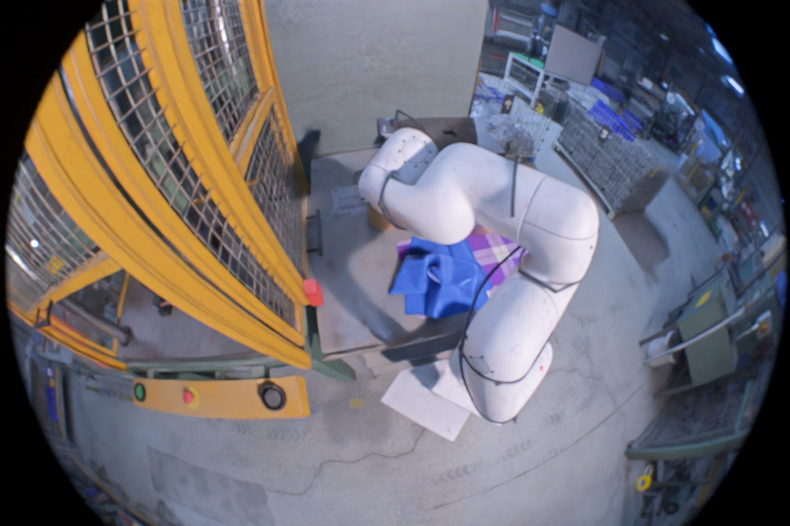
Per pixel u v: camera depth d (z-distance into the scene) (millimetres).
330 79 634
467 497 895
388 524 812
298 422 1115
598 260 1670
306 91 647
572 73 2433
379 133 400
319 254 620
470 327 240
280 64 534
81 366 402
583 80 2516
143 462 684
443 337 875
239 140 311
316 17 433
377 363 826
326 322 554
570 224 171
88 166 55
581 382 1193
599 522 561
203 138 181
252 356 540
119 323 483
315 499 875
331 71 609
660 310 1399
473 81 723
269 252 373
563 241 179
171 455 821
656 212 2117
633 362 1204
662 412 879
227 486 818
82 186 52
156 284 142
